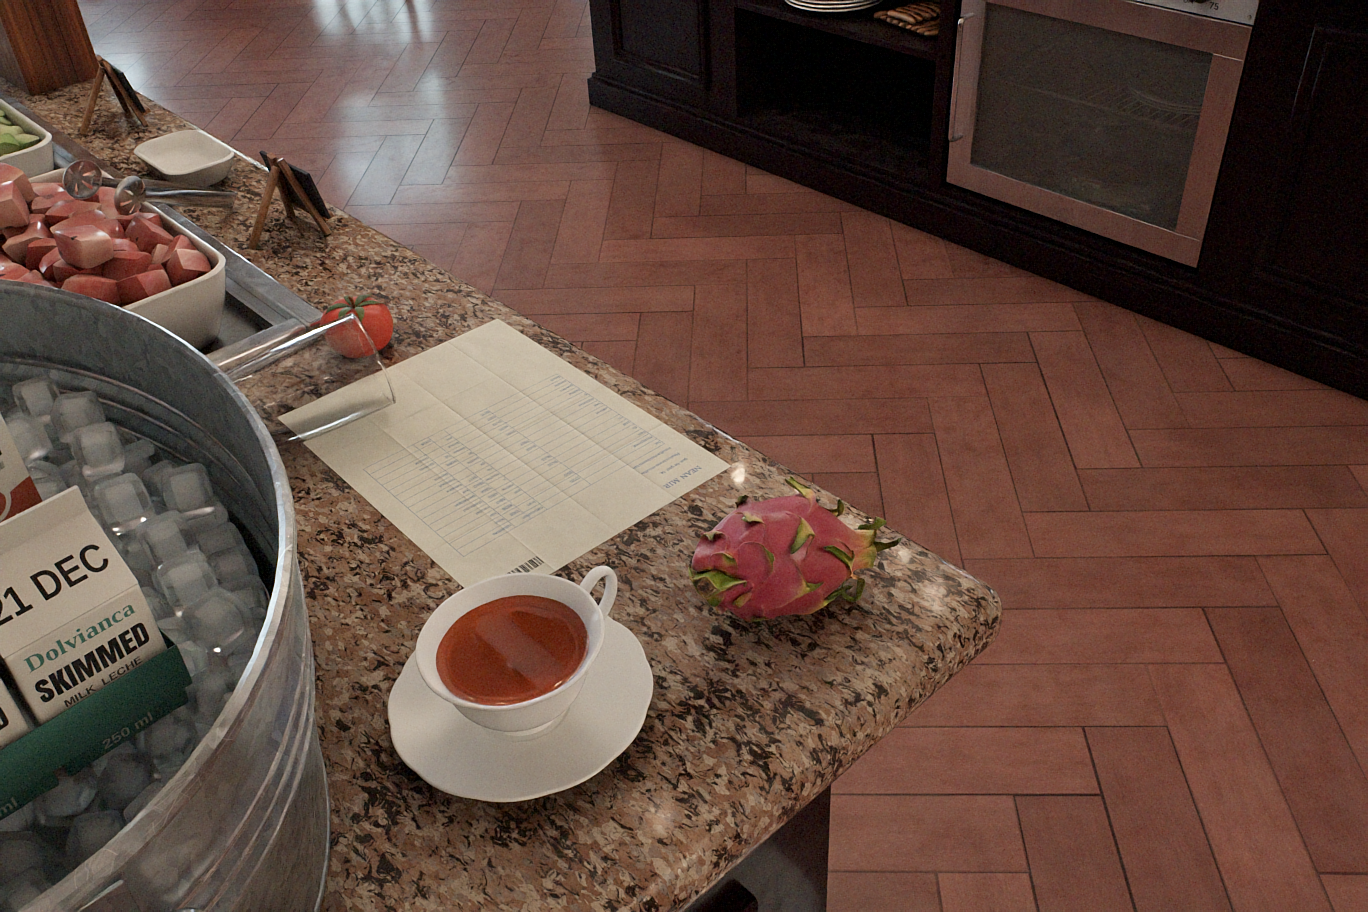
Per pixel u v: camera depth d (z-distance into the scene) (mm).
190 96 4172
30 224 1072
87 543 488
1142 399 2485
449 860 622
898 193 3121
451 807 648
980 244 2997
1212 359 2589
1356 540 2120
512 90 4070
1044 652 1946
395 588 787
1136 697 1864
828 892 1623
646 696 679
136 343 690
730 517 716
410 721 678
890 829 1697
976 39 2782
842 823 1708
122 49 4615
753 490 850
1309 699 1845
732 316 2828
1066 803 1717
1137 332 2688
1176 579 2064
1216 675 1891
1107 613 2008
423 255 3148
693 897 631
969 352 2657
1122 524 2182
